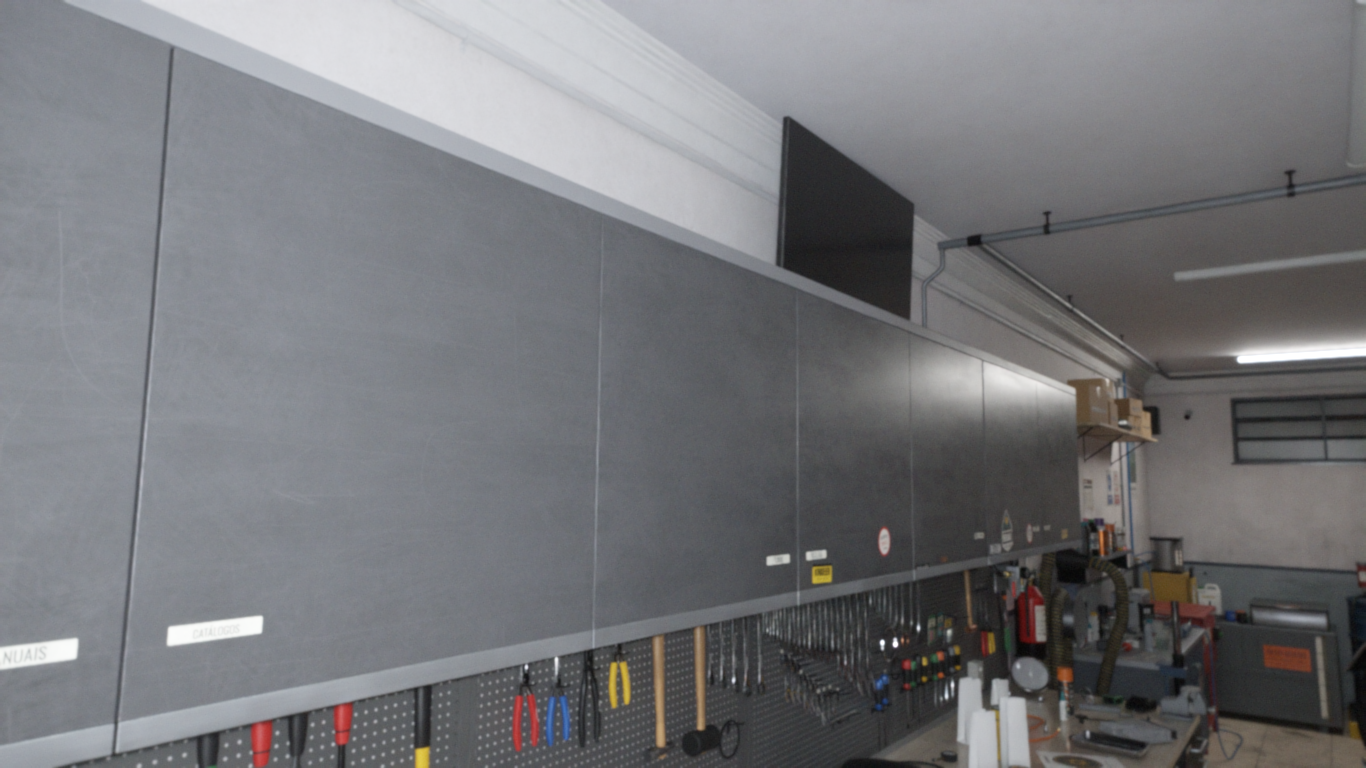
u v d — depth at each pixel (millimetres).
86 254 900
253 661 1012
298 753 1403
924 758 3261
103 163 918
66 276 885
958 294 4324
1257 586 7938
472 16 1854
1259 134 2796
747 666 2495
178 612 950
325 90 1128
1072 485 4312
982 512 3173
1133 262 4358
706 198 2552
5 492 835
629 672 2116
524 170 1406
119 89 935
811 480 2133
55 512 866
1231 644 7425
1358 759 6374
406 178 1221
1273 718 7456
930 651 3687
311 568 1074
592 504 1490
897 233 3180
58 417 872
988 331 4685
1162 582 7419
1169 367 8028
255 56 1056
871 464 2422
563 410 1446
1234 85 2462
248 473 1019
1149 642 5402
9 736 828
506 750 1793
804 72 2395
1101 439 6828
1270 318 5729
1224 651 7449
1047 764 3195
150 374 941
